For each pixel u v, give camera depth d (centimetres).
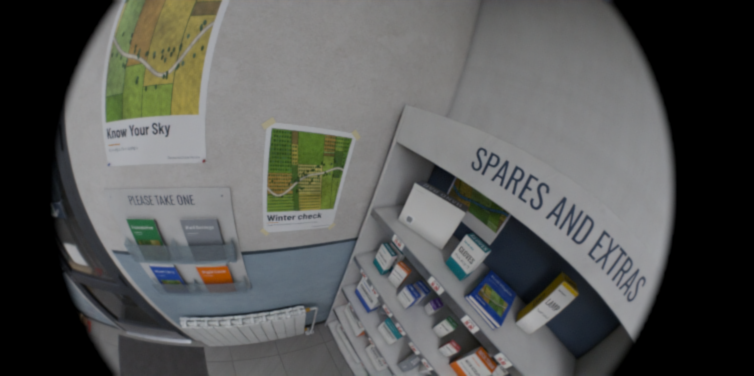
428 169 82.3
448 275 51.3
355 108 54.8
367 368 82.5
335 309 120.7
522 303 41.9
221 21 22.1
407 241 62.6
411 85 59.3
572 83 26.9
